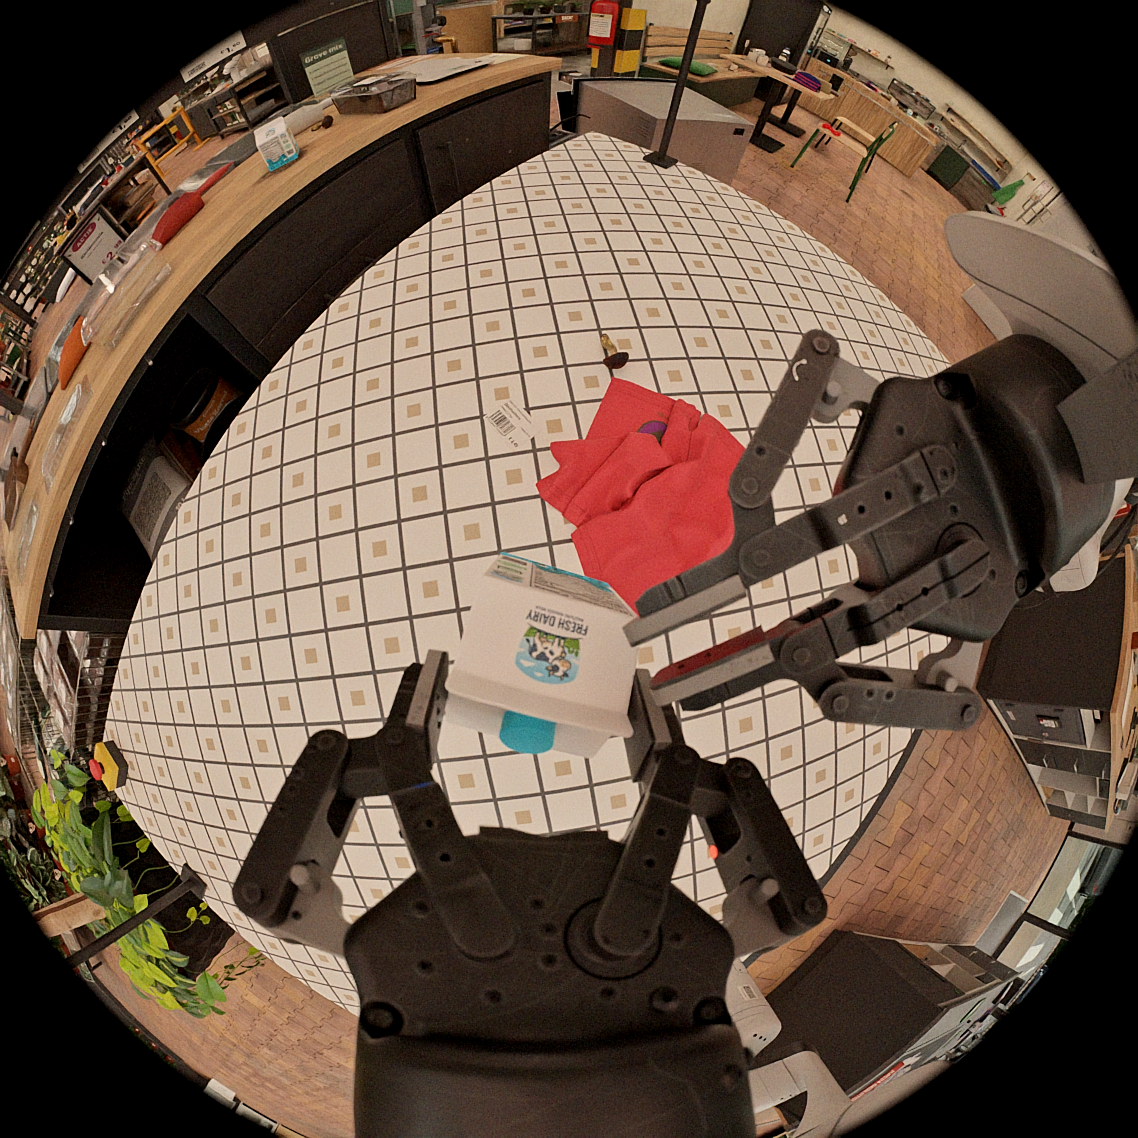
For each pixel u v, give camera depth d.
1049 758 0.854
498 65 0.442
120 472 0.838
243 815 0.431
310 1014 0.936
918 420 0.082
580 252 0.541
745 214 0.577
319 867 0.069
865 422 0.092
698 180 0.586
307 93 0.418
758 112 1.728
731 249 0.559
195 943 0.535
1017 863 1.117
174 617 0.457
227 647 0.458
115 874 0.370
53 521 0.311
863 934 0.987
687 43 0.241
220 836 0.421
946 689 0.081
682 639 0.484
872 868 1.139
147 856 0.598
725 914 0.078
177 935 0.482
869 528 0.086
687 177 0.585
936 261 1.586
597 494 0.491
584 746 0.153
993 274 0.051
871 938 0.948
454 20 1.034
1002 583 0.072
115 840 0.524
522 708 0.121
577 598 0.156
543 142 0.774
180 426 0.808
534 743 0.138
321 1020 0.935
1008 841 1.145
